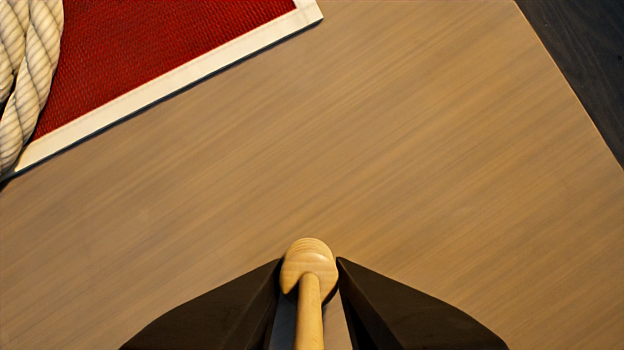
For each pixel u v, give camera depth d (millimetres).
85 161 149
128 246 149
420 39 148
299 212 149
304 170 149
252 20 145
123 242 149
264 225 149
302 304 94
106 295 149
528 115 148
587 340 149
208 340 73
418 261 149
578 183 149
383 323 81
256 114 148
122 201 149
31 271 149
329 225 149
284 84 148
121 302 149
